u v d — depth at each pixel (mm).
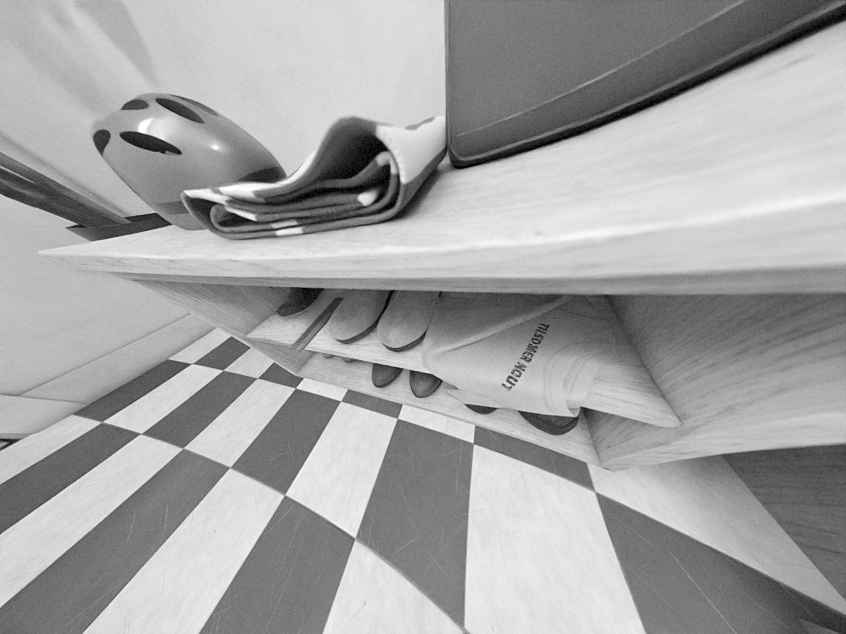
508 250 111
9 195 516
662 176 113
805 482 268
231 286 472
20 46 533
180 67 438
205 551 445
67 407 812
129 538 503
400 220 177
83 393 828
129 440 681
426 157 188
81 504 584
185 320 974
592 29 179
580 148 190
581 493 367
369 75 341
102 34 456
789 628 302
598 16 176
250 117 447
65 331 800
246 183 216
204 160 298
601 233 94
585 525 346
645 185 112
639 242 93
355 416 546
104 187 780
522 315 329
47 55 524
